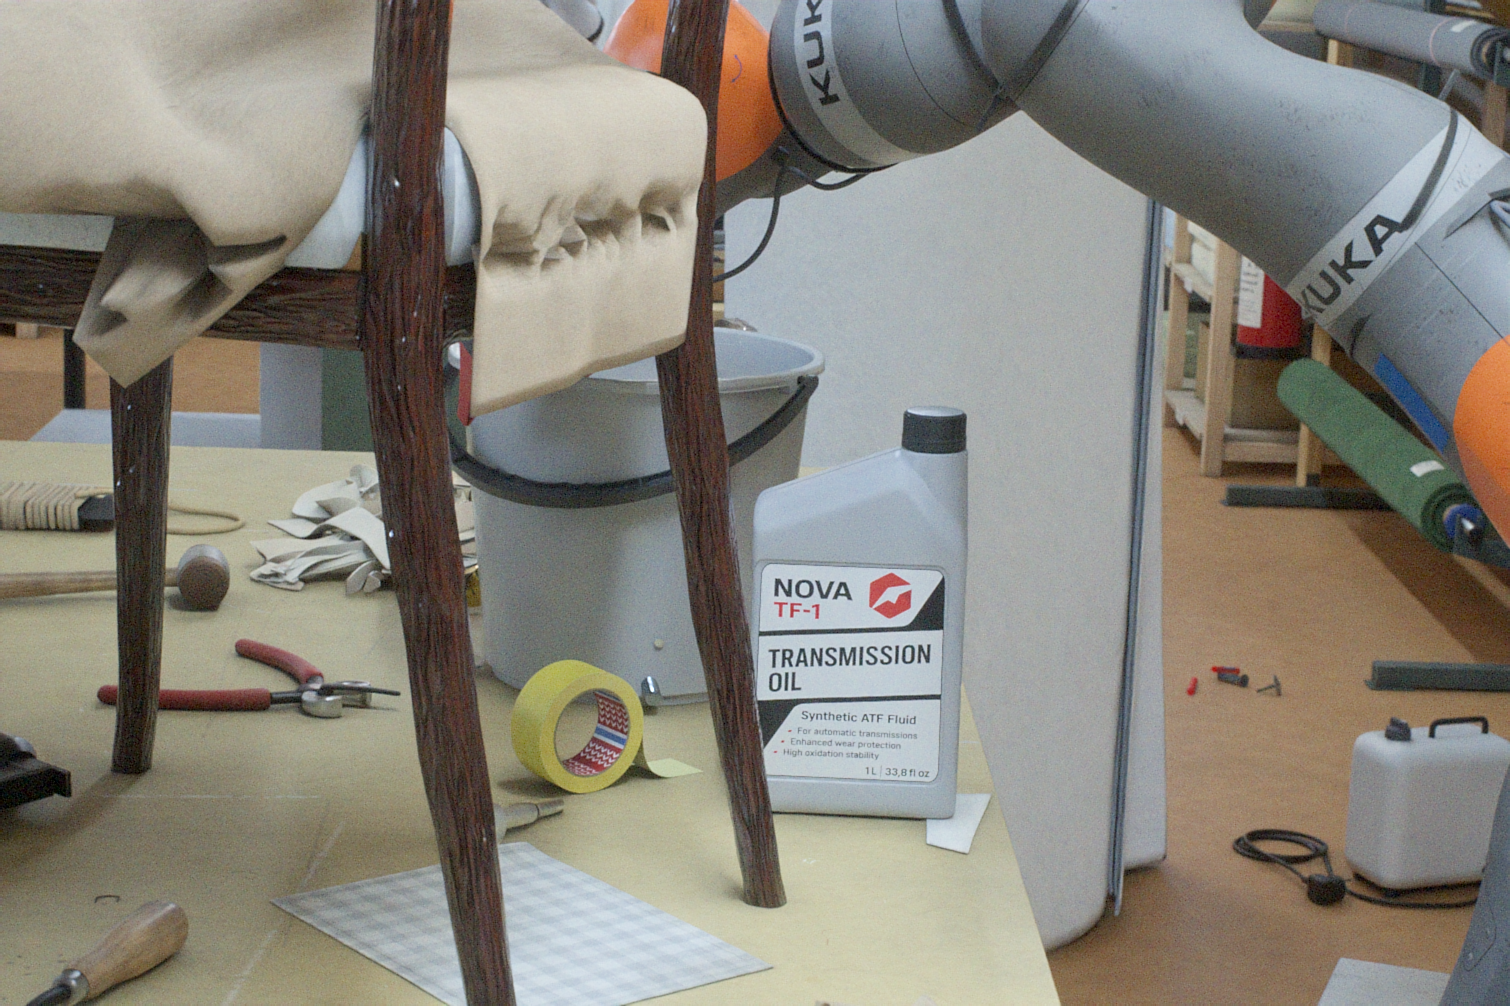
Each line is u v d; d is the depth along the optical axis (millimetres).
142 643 1934
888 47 1760
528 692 1955
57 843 1826
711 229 1705
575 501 2104
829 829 1907
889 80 1766
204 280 1405
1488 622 5946
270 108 1400
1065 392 3831
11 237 1445
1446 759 4256
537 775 1973
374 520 2560
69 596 2430
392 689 2192
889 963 1675
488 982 1445
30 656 2246
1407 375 1619
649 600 2143
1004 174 3732
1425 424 1624
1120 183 3836
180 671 2219
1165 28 1597
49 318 1454
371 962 1648
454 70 1556
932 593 1895
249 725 2088
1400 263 1604
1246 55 1606
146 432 1902
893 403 3785
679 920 1728
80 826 1859
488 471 2155
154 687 1952
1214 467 7317
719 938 1705
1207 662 5560
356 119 1395
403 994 1603
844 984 1641
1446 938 4131
